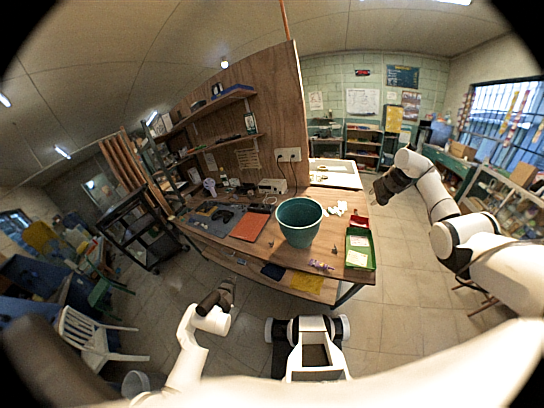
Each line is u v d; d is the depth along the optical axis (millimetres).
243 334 794
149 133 687
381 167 2490
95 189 2603
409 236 1125
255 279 1031
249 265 1149
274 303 985
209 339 756
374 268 379
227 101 624
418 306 591
